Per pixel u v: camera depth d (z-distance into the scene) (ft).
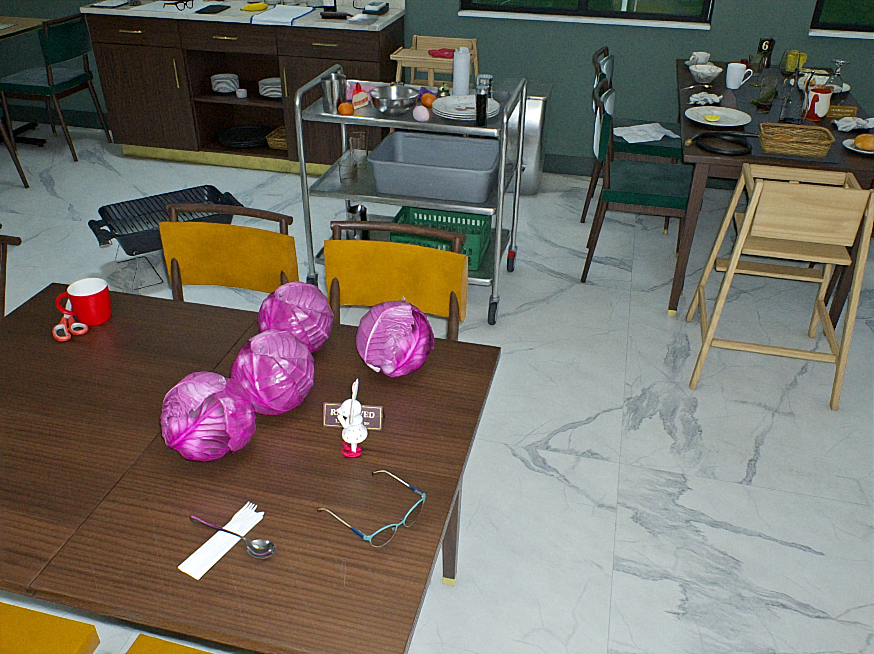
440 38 14.290
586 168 15.395
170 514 4.306
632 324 10.690
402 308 5.215
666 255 12.508
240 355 4.845
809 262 12.343
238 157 15.583
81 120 17.730
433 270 6.824
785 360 9.972
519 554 7.201
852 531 7.481
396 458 4.715
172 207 7.189
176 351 5.685
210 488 4.482
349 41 13.575
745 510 7.706
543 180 15.267
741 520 7.591
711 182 14.930
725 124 10.251
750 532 7.458
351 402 4.447
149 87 15.015
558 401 9.191
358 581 3.926
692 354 10.070
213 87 15.273
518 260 12.310
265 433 4.904
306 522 4.264
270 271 7.214
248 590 3.873
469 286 11.569
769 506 7.756
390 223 6.884
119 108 15.428
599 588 6.879
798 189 8.207
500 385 9.453
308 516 4.302
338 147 14.694
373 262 6.944
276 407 4.861
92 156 16.196
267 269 7.216
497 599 6.769
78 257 12.259
